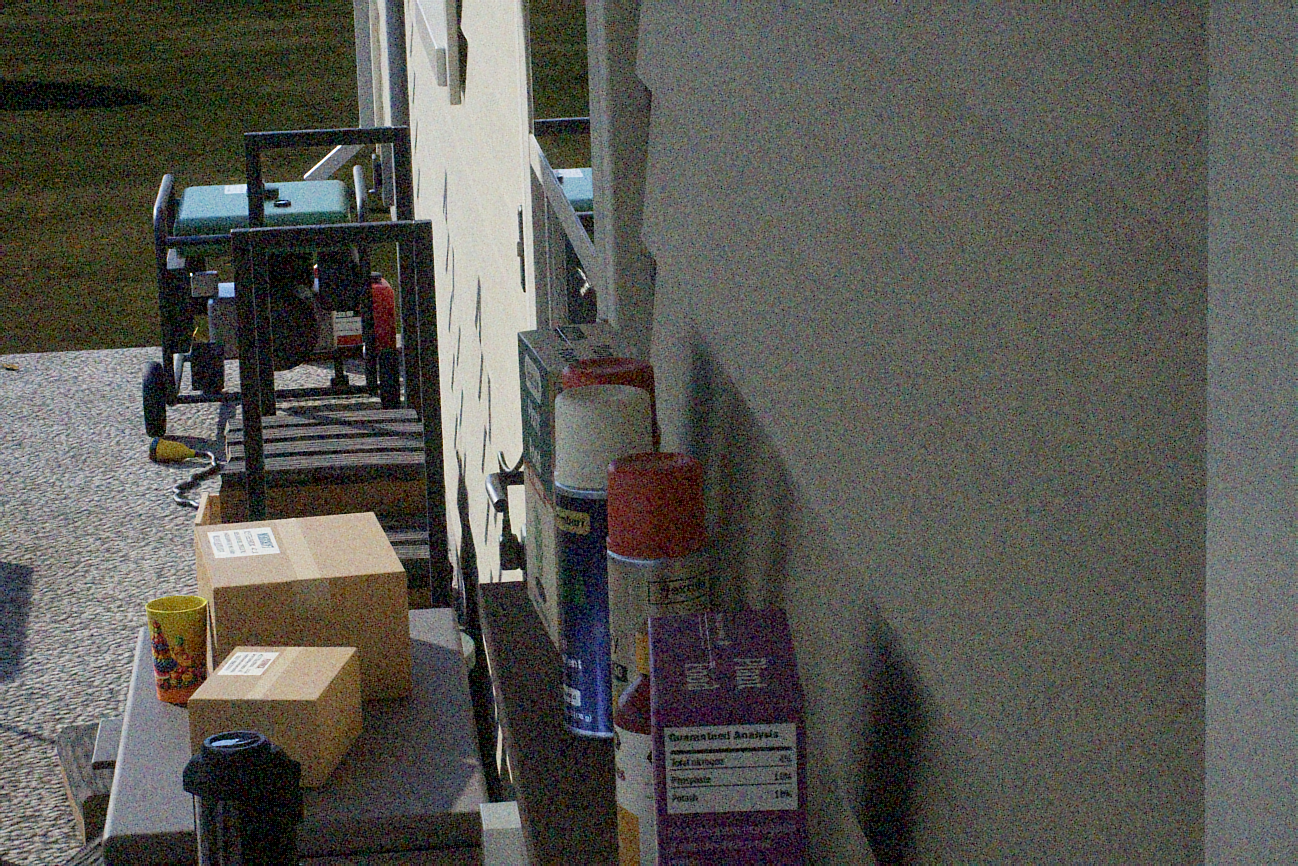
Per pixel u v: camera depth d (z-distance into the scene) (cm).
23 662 626.5
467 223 512.8
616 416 174.6
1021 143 105.7
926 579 123.3
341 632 419.6
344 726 400.0
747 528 177.4
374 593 419.4
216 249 803.9
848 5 132.5
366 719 414.7
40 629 648.7
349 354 906.9
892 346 125.6
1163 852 89.7
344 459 579.9
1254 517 69.2
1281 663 67.8
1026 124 99.6
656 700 127.5
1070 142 94.0
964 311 113.2
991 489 113.1
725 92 176.9
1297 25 64.2
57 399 866.8
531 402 199.4
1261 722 69.5
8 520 737.8
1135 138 87.0
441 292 651.6
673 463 164.8
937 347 117.4
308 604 417.8
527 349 199.7
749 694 127.8
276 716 387.5
